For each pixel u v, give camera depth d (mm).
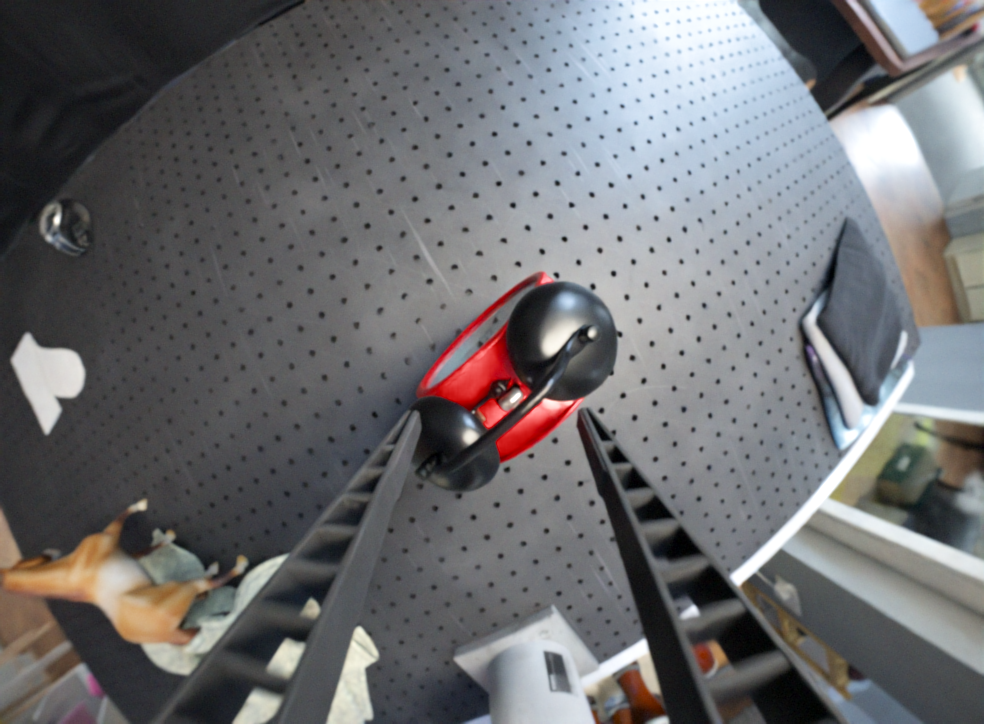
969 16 279
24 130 186
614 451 98
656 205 308
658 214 308
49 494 241
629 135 313
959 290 1228
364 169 295
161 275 276
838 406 292
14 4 109
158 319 272
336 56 303
